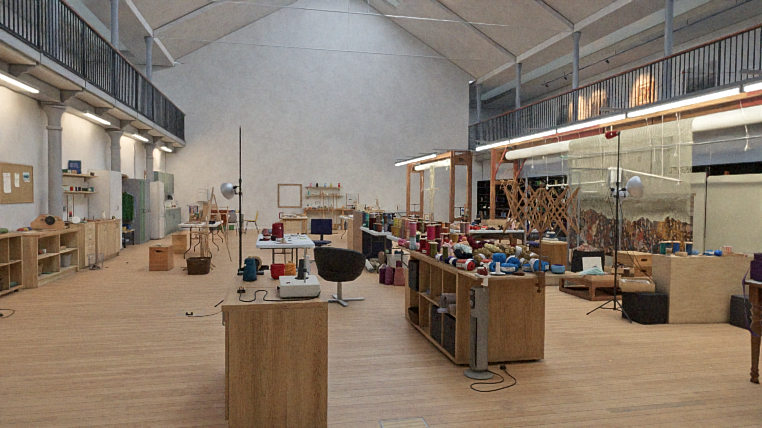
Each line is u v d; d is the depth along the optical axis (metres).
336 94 20.899
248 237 16.640
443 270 4.476
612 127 9.100
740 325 5.508
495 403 3.427
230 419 2.904
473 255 4.408
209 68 19.810
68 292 7.134
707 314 5.683
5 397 3.457
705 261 5.658
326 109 20.833
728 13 13.473
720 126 6.527
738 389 3.723
